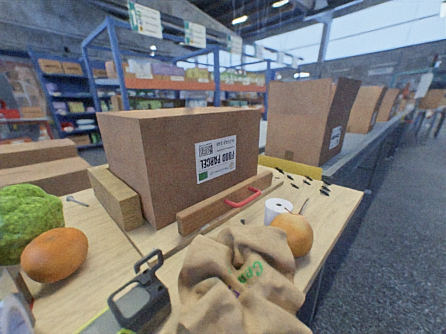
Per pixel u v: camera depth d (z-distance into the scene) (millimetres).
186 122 413
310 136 891
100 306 294
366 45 14462
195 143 445
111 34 1685
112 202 446
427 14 12333
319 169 753
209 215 441
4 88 6652
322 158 921
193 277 313
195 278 314
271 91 962
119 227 465
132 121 361
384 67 14012
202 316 225
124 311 248
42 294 317
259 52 3142
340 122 987
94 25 18506
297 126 922
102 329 231
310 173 783
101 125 529
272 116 1002
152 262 351
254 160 643
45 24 16402
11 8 15096
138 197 428
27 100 15652
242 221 476
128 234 421
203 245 329
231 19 17745
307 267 353
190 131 426
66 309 293
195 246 325
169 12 14816
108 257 383
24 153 1876
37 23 16103
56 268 308
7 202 345
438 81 12016
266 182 600
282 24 17718
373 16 13892
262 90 3466
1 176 1598
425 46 12565
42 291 322
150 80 2014
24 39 21463
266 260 340
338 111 911
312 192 632
